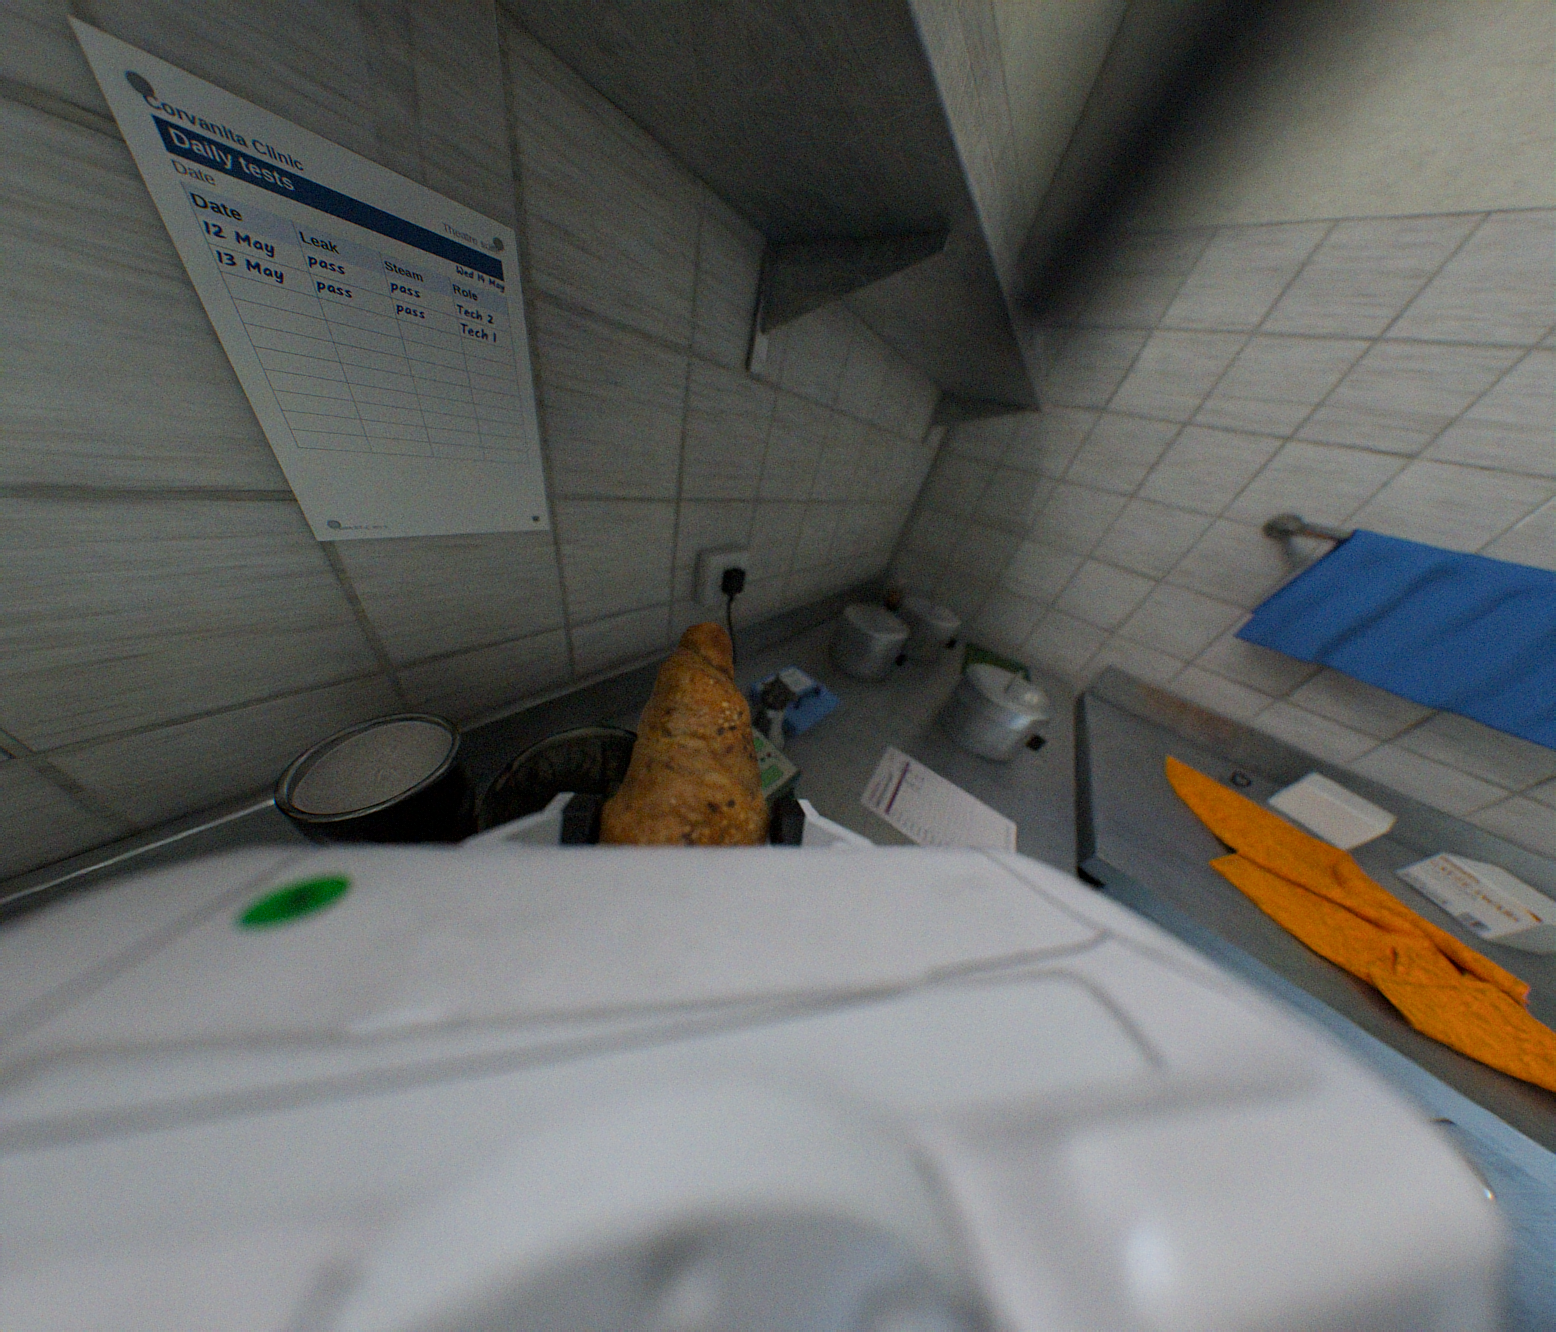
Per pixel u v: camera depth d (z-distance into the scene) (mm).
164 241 159
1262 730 778
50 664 188
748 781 128
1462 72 484
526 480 308
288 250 180
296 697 270
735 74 194
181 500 194
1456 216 513
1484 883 535
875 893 76
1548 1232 355
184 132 150
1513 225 490
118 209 149
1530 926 498
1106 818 573
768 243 359
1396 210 539
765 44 174
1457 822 640
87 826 224
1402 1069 374
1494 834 625
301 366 199
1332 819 637
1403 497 600
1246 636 696
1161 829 579
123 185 148
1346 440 619
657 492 415
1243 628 698
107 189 146
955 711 656
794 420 525
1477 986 407
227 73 152
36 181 137
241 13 148
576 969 52
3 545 165
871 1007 54
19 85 128
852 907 71
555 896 65
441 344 234
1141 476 790
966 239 281
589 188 251
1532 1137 334
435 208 206
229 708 247
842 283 334
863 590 1091
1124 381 767
